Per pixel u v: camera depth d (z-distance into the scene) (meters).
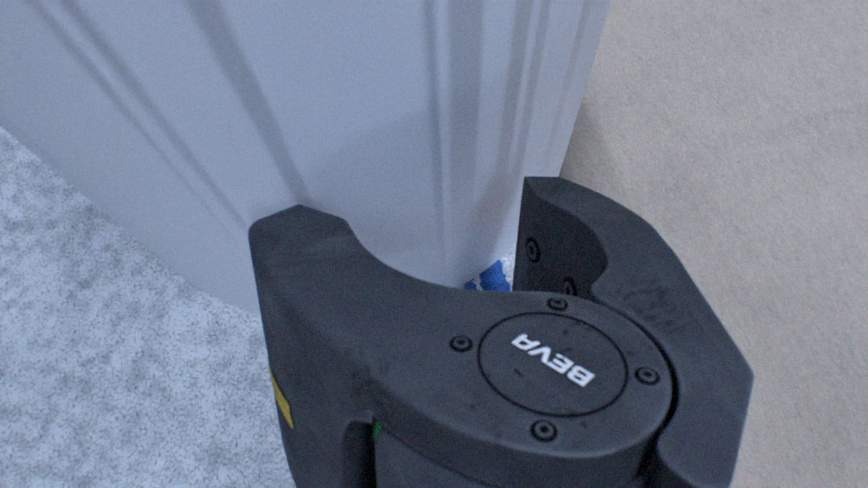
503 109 0.199
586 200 0.174
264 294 0.140
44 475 0.286
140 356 0.310
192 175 0.181
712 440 0.097
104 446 0.290
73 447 0.291
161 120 0.156
